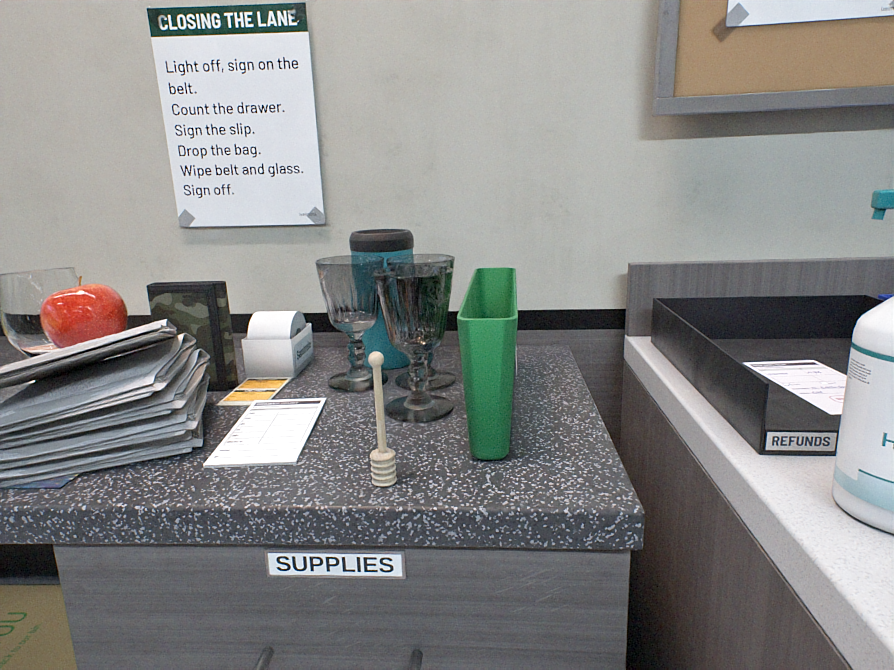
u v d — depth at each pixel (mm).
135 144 843
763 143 786
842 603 327
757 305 765
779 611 398
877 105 767
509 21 771
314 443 565
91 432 532
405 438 569
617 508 443
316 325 888
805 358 694
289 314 766
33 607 895
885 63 721
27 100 839
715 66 733
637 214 819
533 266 846
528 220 831
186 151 834
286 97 806
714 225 816
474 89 794
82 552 506
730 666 482
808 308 761
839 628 330
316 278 873
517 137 805
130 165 851
